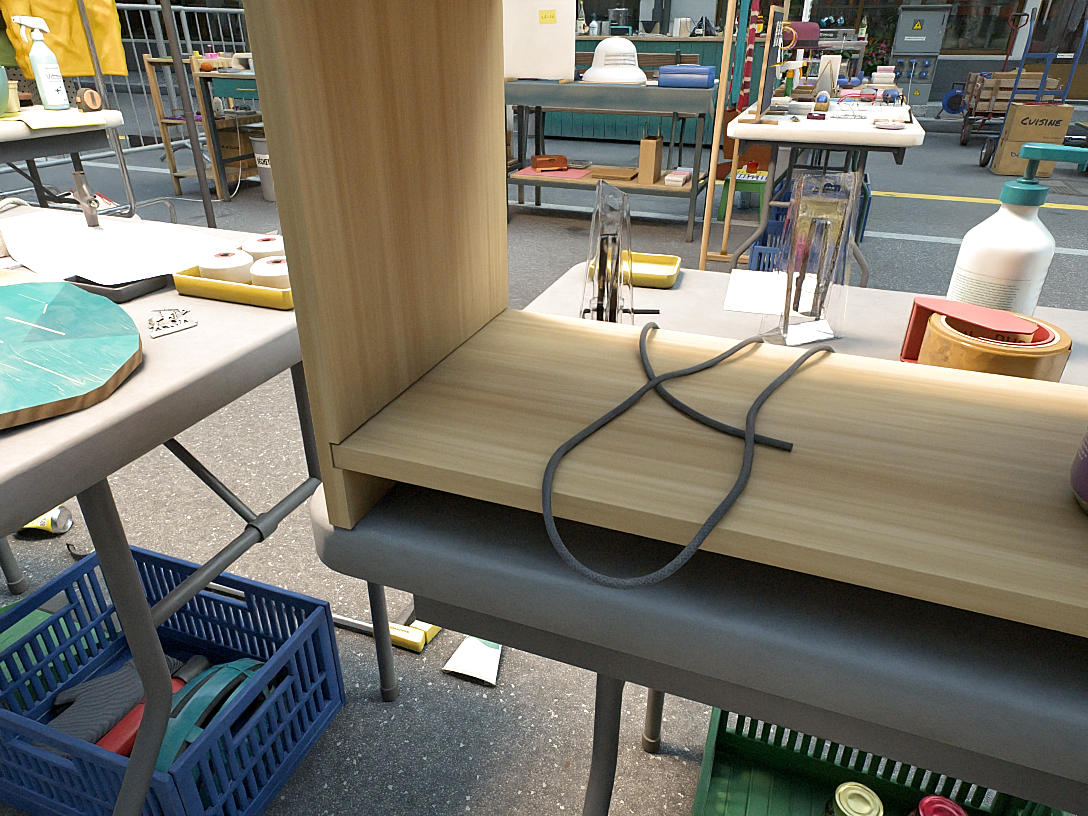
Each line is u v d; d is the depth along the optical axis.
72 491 0.504
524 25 3.719
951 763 0.399
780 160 4.863
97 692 1.182
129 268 0.784
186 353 0.627
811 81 4.026
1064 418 0.435
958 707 0.334
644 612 0.375
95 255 0.881
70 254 0.878
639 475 0.376
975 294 0.655
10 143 2.072
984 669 0.338
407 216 0.427
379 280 0.410
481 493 0.379
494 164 0.527
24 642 1.121
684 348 0.526
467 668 1.254
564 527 0.430
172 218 3.184
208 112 4.353
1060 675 0.335
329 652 1.139
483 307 0.551
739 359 0.509
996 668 0.338
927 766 0.406
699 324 0.726
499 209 0.549
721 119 2.626
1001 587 0.303
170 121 4.525
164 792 0.860
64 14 2.619
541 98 3.749
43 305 0.604
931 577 0.311
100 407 0.538
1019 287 0.636
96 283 0.782
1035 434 0.418
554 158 4.090
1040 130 5.430
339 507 0.421
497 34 0.497
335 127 0.352
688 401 0.451
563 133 7.190
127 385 0.571
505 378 0.479
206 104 4.333
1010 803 0.971
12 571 1.419
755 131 2.384
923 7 7.691
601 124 7.026
